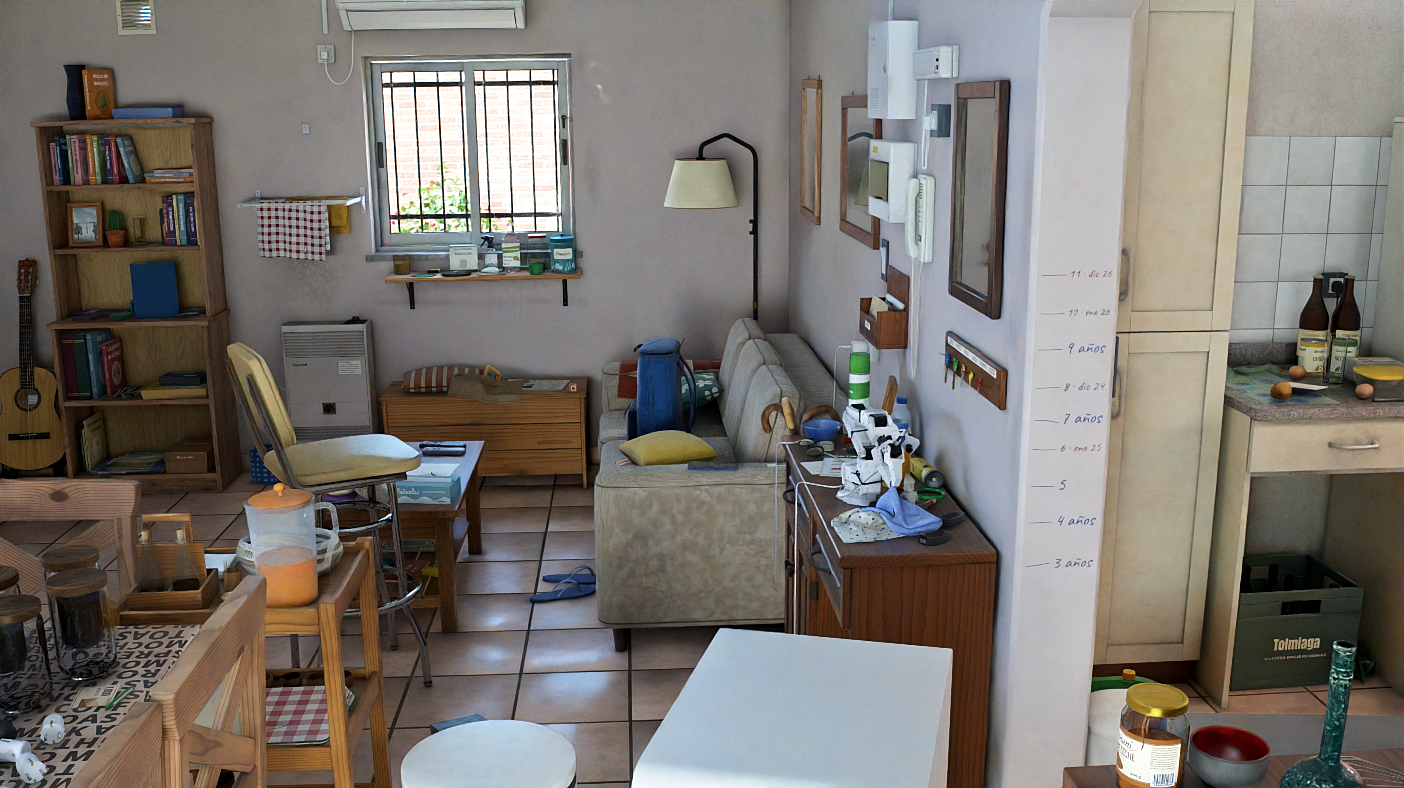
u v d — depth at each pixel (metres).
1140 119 3.345
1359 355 4.021
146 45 5.646
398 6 5.488
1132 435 3.557
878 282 3.895
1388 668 3.766
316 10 5.659
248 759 2.172
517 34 5.738
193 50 5.664
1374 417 3.423
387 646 4.129
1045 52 2.321
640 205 5.951
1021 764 2.657
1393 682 3.740
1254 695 3.719
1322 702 3.668
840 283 4.592
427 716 3.651
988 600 2.668
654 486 3.910
